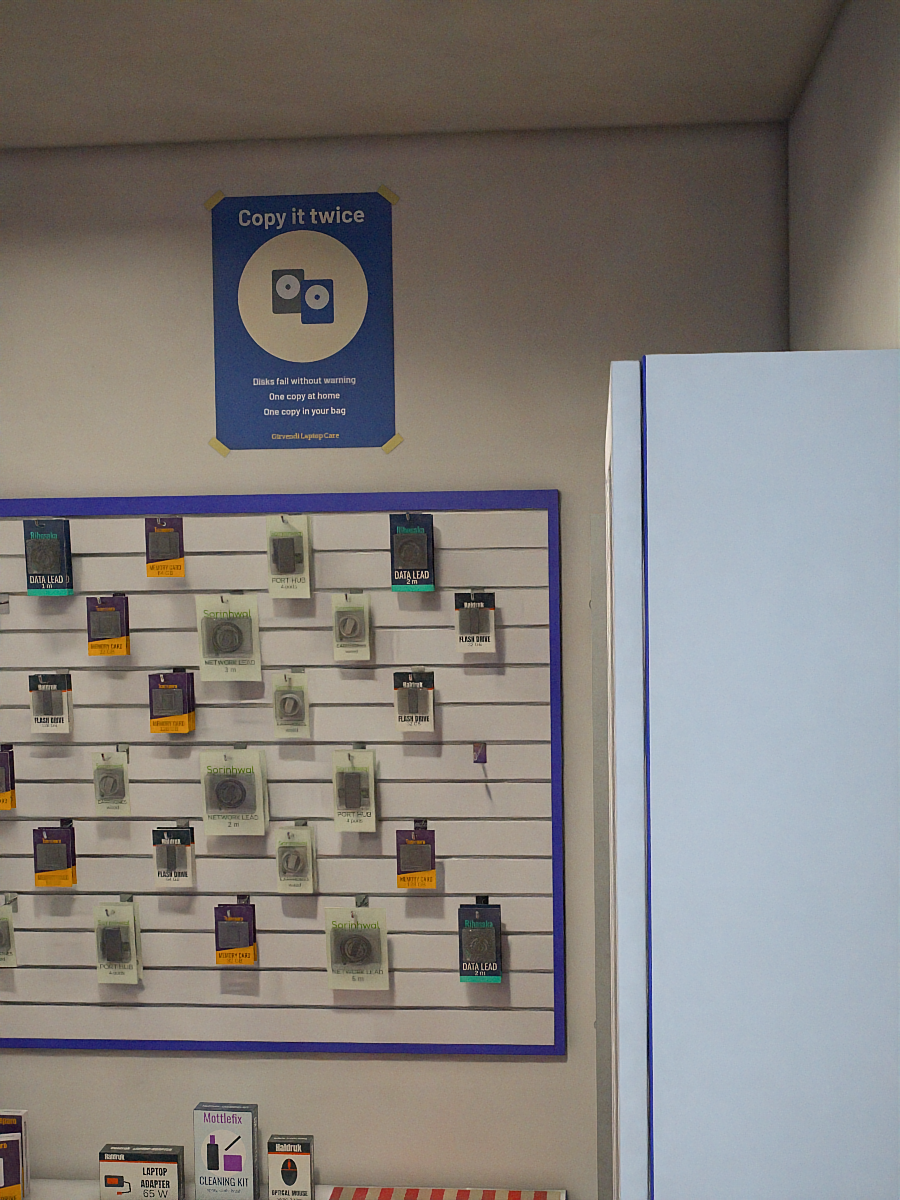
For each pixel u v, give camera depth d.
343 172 3.313
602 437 3.293
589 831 3.331
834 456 0.998
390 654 3.328
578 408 3.295
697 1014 1.020
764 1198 1.022
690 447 1.005
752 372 1.000
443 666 3.332
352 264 3.319
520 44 2.682
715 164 3.251
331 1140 3.405
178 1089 3.428
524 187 3.284
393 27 2.578
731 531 1.005
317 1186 3.401
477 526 3.301
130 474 3.378
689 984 1.020
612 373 1.010
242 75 2.842
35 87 2.896
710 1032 1.020
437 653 3.320
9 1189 3.291
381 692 3.333
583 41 2.670
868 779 1.005
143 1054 3.431
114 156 3.351
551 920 3.324
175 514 3.365
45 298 3.377
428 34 2.618
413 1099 3.387
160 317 3.358
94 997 3.413
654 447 1.007
